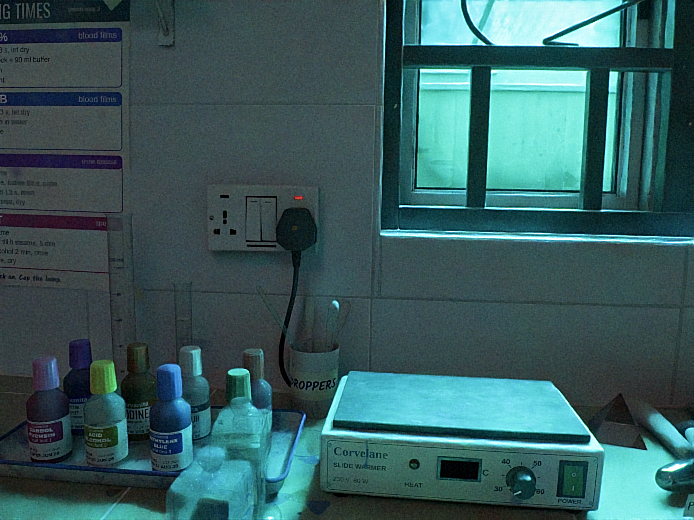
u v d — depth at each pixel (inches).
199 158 27.46
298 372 24.80
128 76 27.16
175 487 18.45
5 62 27.64
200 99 27.07
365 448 17.80
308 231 25.24
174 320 28.69
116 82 27.25
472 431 17.78
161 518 17.06
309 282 27.77
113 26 26.90
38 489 18.42
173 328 28.75
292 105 26.70
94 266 28.62
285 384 28.58
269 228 26.35
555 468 17.09
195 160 27.49
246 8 26.30
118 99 27.35
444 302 27.27
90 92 27.44
